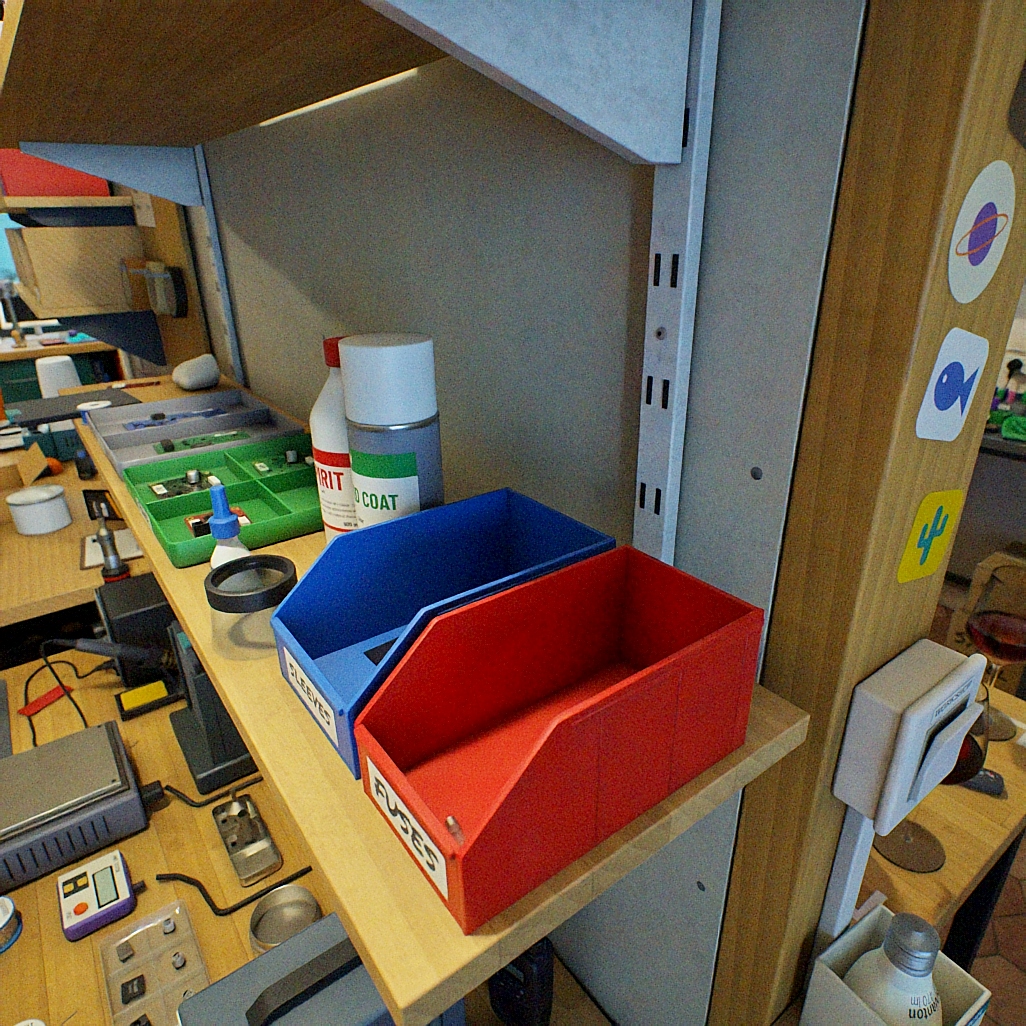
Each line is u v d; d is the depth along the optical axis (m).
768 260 0.320
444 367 0.585
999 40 0.243
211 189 0.988
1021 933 1.522
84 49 0.413
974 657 0.371
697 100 0.315
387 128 0.561
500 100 0.442
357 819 0.291
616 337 0.412
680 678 0.273
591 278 0.416
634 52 0.293
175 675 1.101
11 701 1.071
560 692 0.360
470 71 0.459
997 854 0.809
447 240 0.532
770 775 0.401
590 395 0.444
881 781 0.356
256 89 0.548
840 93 0.277
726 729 0.313
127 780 0.830
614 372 0.421
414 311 0.602
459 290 0.536
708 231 0.342
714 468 0.377
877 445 0.301
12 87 0.523
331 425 0.459
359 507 0.432
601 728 0.251
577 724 0.241
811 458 0.328
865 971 0.429
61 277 1.372
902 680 0.358
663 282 0.357
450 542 0.424
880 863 0.780
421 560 0.415
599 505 0.465
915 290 0.273
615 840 0.279
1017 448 1.912
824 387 0.314
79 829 0.784
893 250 0.276
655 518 0.406
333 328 0.757
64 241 1.357
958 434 0.334
